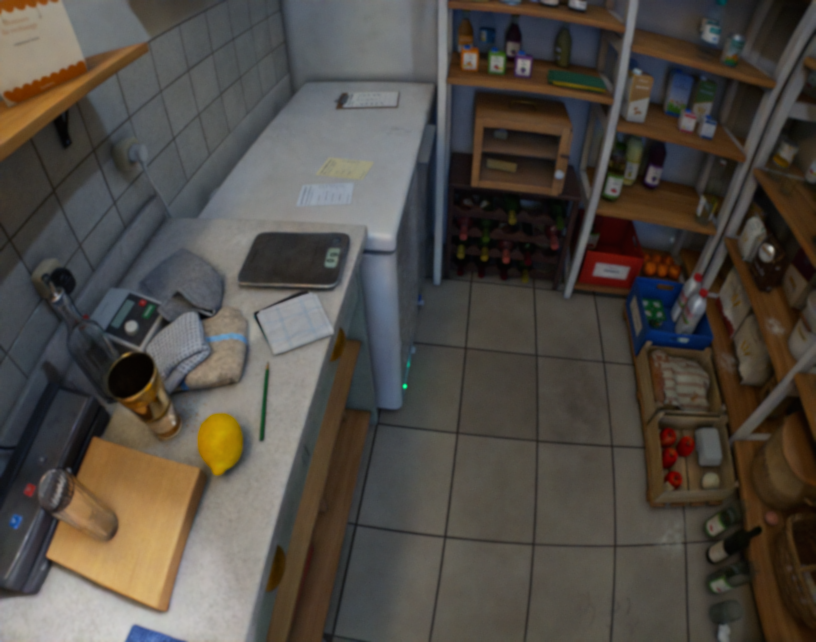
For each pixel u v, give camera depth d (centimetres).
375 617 130.3
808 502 108.1
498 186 180.0
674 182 192.3
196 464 71.5
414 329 193.4
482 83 146.6
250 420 77.0
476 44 166.4
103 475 65.1
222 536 63.6
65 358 83.1
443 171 177.2
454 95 185.8
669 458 147.5
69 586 55.2
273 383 81.8
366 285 128.4
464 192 210.2
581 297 216.3
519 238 203.5
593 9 134.1
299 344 86.4
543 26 154.5
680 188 189.1
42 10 49.5
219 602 56.7
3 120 49.8
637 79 136.8
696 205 180.7
